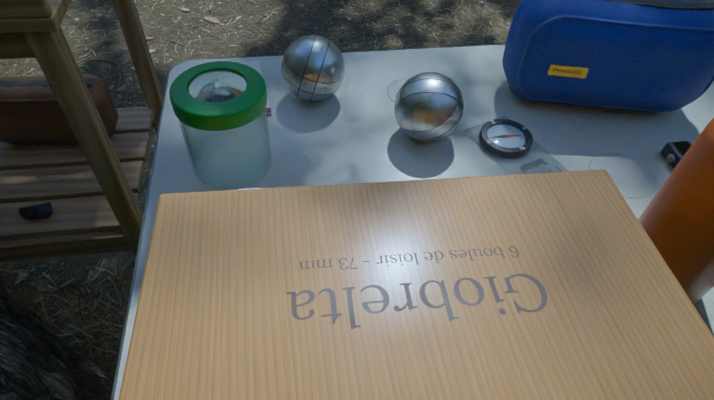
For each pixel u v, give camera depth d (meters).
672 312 0.312
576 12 0.513
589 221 0.360
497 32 2.133
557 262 0.334
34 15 0.532
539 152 0.544
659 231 0.380
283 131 0.552
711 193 0.334
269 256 0.329
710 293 0.431
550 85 0.557
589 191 0.380
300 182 0.501
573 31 0.515
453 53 0.672
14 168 0.921
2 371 0.543
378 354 0.286
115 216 0.788
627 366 0.287
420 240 0.342
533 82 0.558
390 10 2.228
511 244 0.343
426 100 0.495
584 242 0.347
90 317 1.182
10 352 0.562
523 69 0.556
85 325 1.162
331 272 0.322
